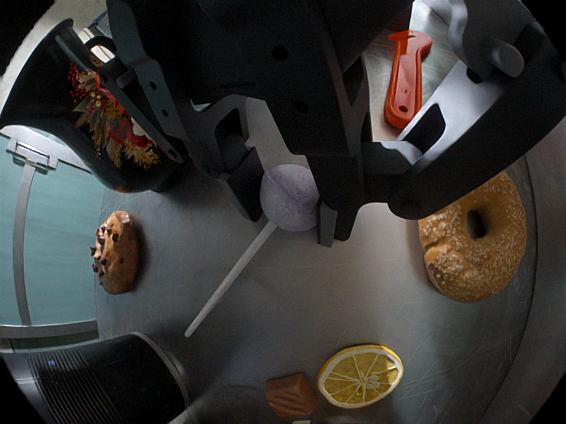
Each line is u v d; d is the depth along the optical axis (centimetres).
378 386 7.5
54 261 41.7
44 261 35.5
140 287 13.3
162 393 8.2
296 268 10.5
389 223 9.7
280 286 10.5
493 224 6.6
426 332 7.9
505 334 5.6
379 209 10.0
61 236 47.1
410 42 10.3
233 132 7.0
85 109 5.0
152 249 13.5
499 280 5.2
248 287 11.0
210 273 11.8
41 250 34.3
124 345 9.5
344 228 7.3
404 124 9.6
